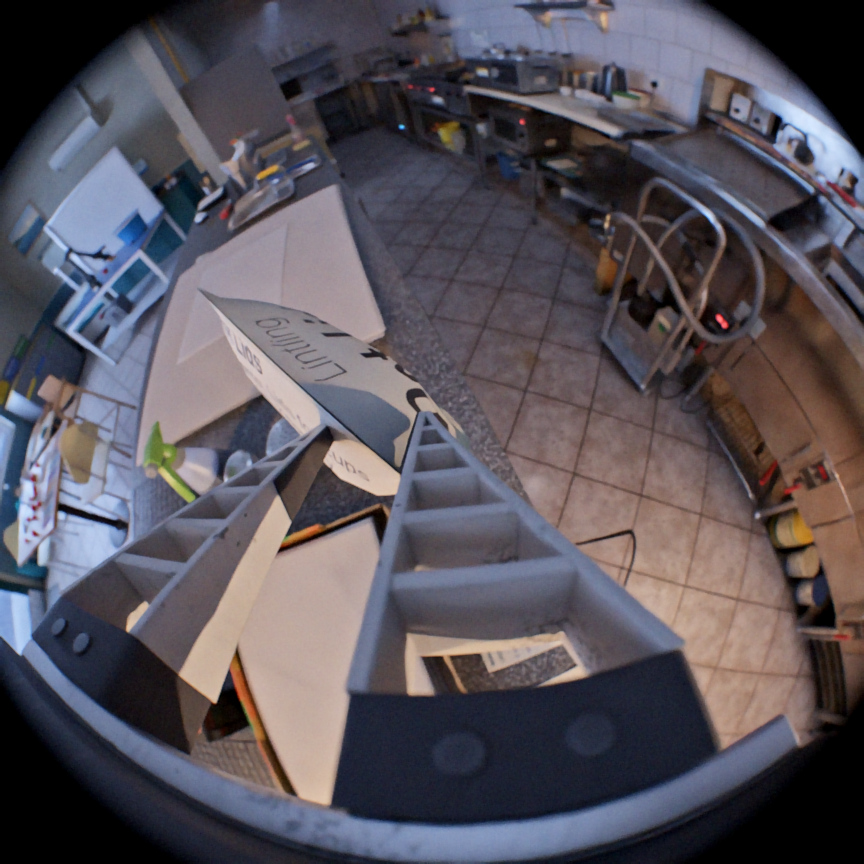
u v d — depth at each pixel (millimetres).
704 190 602
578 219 1568
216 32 1486
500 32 1282
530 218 1930
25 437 2016
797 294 483
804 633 642
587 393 1361
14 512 1586
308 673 320
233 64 1149
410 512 54
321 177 993
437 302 1745
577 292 1593
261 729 288
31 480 1024
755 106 416
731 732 598
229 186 1382
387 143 3168
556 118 1306
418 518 52
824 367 472
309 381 106
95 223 1930
